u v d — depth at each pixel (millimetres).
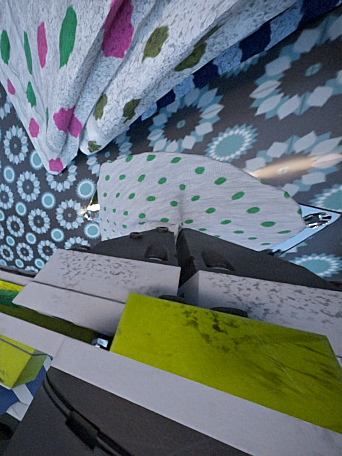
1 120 172
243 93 88
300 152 88
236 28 63
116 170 93
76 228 187
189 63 73
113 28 69
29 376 61
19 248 264
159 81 77
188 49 65
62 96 89
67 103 93
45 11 78
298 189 94
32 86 122
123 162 89
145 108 94
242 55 81
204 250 62
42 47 90
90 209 152
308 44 74
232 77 88
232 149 100
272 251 102
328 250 99
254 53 80
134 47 73
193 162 74
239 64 85
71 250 62
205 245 66
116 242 70
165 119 109
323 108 79
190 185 80
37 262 257
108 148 133
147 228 98
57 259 56
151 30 67
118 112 91
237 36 65
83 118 105
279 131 88
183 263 63
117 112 91
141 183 86
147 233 82
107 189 104
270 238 87
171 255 57
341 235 94
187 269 58
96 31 65
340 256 97
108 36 72
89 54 72
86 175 153
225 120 96
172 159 76
